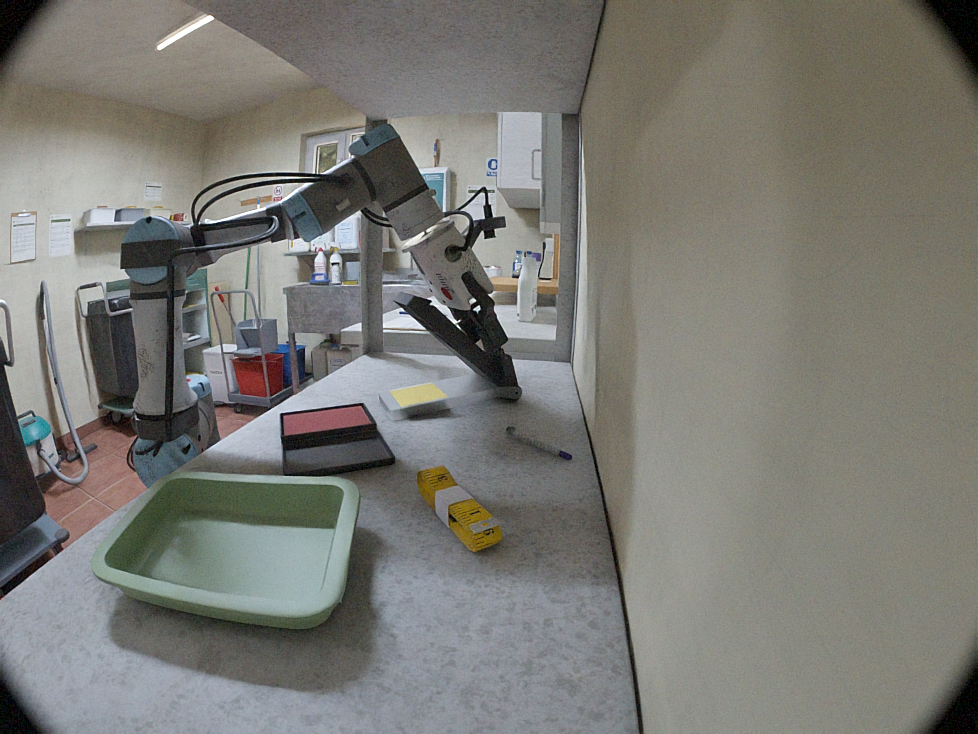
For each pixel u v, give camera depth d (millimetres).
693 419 157
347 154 2784
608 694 148
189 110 2331
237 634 165
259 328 2343
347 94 557
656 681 135
